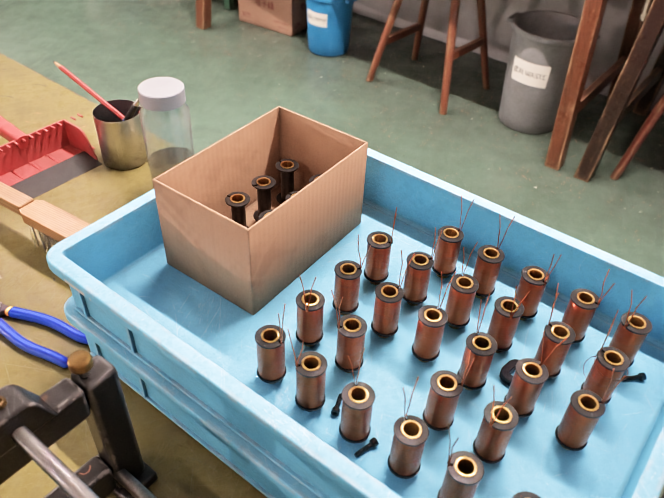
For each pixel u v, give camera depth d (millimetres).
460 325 650
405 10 3260
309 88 2787
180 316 661
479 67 3011
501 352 641
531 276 651
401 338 650
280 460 541
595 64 2802
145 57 2954
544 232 680
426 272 647
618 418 587
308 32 3019
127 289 687
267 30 3240
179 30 3198
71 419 490
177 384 597
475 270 675
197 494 605
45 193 947
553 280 702
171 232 677
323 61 2995
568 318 629
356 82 2847
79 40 3065
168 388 598
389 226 786
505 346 626
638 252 2036
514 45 2412
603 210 2197
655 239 2089
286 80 2835
